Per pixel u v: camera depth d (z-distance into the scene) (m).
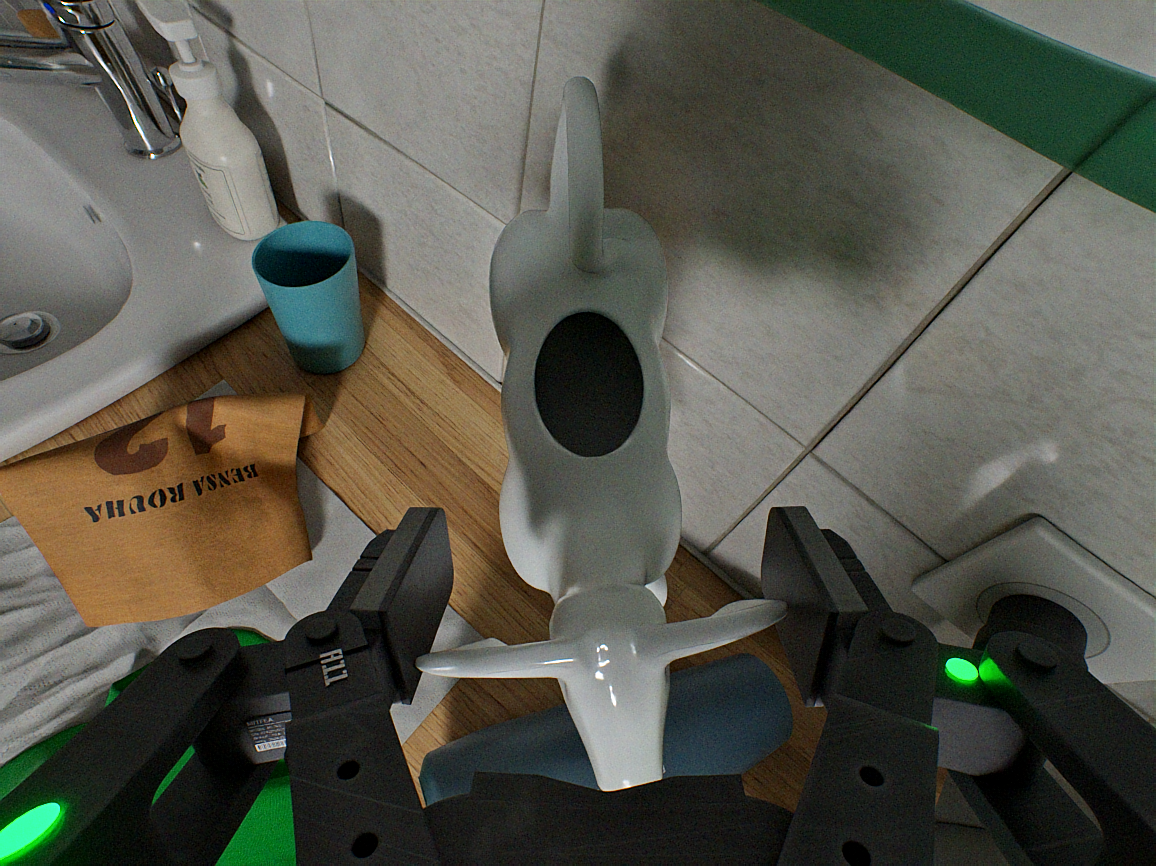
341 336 0.400
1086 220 0.146
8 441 0.335
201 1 0.402
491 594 0.363
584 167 0.119
